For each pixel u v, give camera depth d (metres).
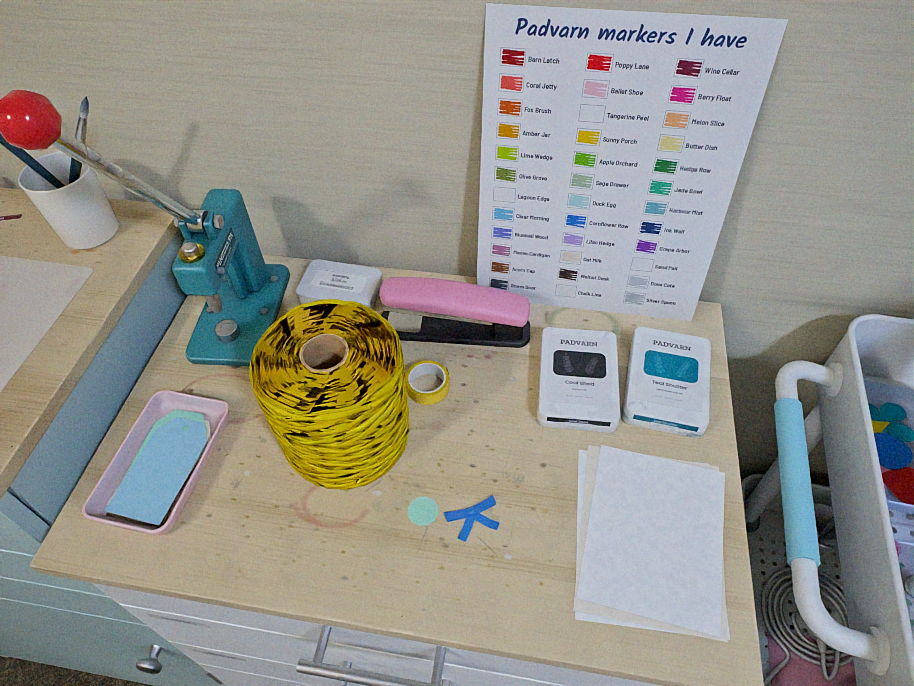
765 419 0.823
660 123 0.525
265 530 0.519
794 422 0.574
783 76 0.493
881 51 0.468
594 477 0.541
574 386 0.575
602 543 0.505
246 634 0.611
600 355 0.596
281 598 0.486
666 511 0.521
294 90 0.575
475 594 0.484
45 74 0.608
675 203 0.568
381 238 0.696
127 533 0.521
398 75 0.547
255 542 0.513
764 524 0.923
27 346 0.568
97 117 0.636
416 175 0.624
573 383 0.577
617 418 0.554
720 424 0.572
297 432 0.469
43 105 0.348
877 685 0.472
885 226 0.578
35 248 0.649
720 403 0.585
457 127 0.576
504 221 0.610
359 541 0.512
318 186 0.655
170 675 1.001
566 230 0.605
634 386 0.574
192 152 0.649
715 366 0.611
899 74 0.478
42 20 0.565
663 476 0.540
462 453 0.559
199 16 0.537
